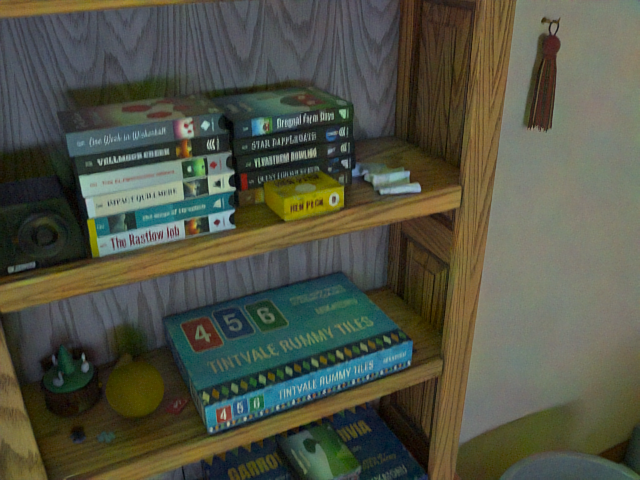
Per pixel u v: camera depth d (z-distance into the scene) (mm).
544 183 1487
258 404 978
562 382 1897
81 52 901
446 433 1230
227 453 1326
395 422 1468
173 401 1031
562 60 1351
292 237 873
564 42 1332
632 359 2038
